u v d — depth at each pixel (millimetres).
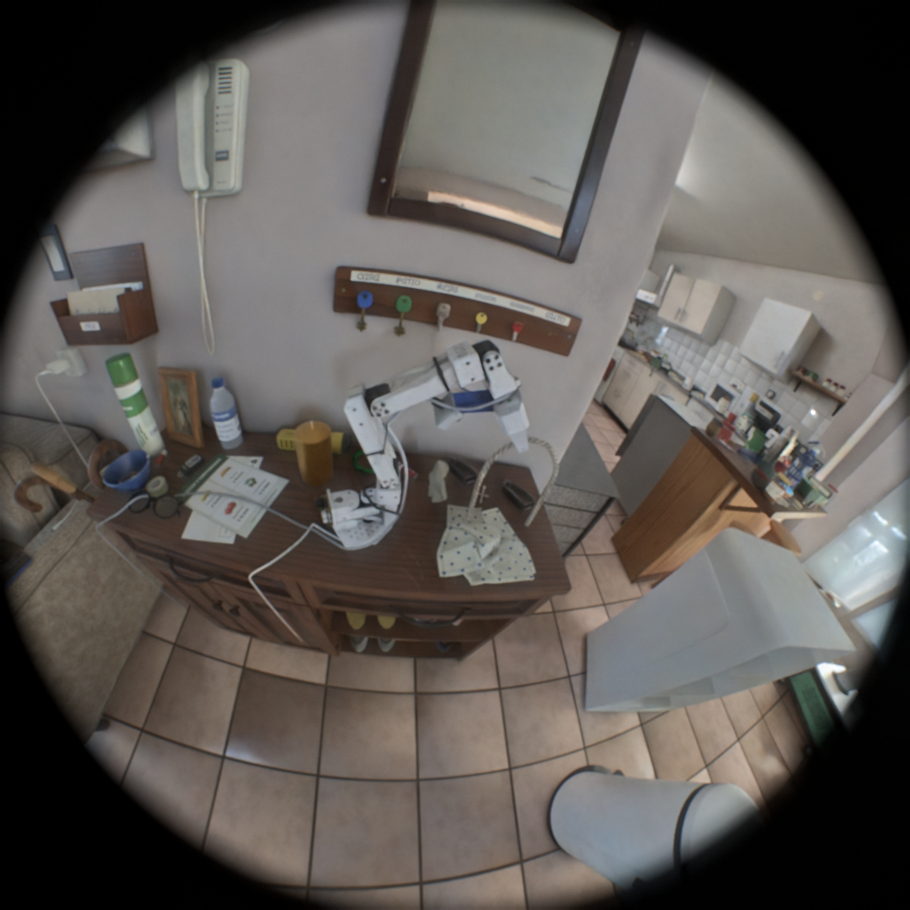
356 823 401
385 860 330
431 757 624
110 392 440
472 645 816
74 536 354
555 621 1156
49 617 249
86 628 338
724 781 469
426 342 500
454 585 413
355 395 305
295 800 408
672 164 257
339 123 230
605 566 1468
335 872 278
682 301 2286
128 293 277
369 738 639
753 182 708
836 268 772
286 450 554
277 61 146
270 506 437
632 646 748
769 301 1291
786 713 641
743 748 559
